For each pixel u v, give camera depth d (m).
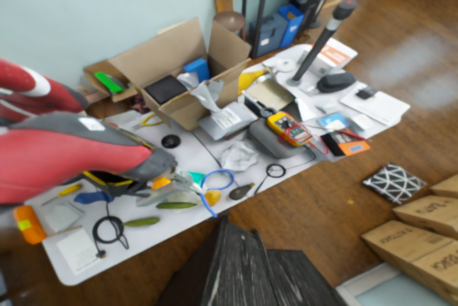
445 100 1.279
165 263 1.094
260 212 1.143
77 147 0.142
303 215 1.124
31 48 0.892
